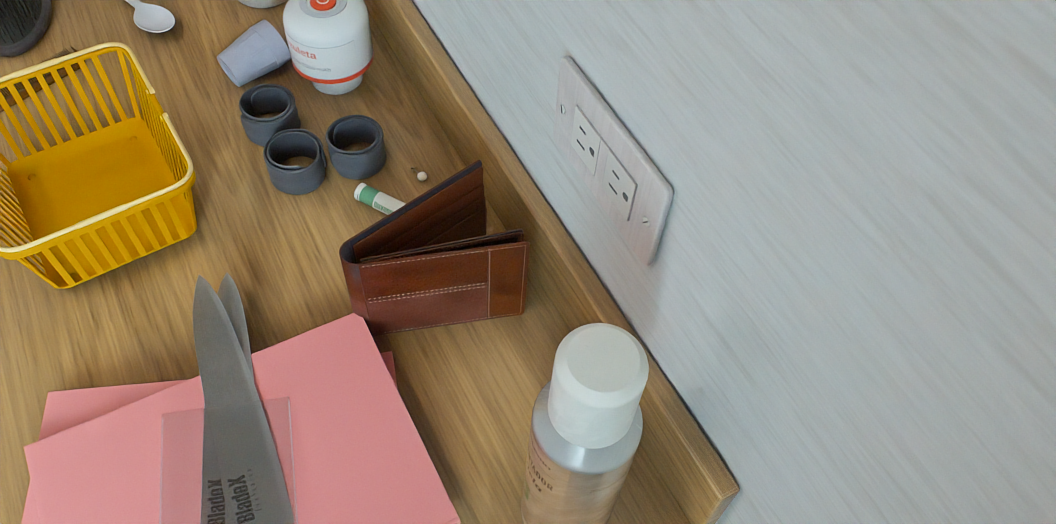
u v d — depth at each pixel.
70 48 0.788
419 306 0.612
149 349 0.619
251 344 0.625
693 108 0.407
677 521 0.566
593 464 0.427
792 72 0.334
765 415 0.455
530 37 0.549
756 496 0.501
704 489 0.521
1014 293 0.277
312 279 0.659
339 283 0.658
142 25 0.802
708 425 0.524
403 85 0.781
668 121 0.433
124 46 0.676
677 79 0.410
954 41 0.261
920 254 0.308
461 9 0.646
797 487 0.453
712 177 0.415
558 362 0.392
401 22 0.742
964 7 0.254
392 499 0.537
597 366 0.388
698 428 0.530
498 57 0.614
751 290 0.421
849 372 0.373
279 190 0.705
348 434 0.560
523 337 0.639
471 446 0.589
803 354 0.401
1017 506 0.311
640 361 0.390
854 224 0.334
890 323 0.337
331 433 0.560
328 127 0.708
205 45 0.798
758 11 0.338
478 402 0.608
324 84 0.761
